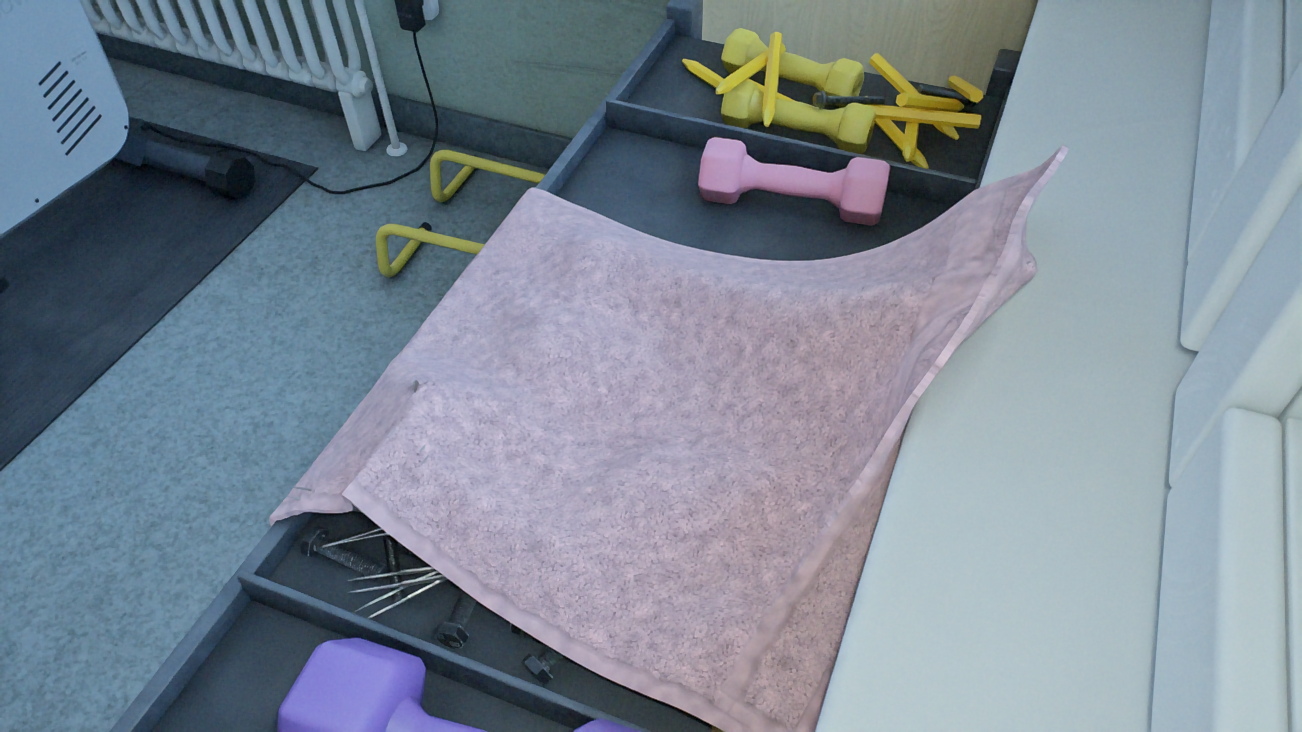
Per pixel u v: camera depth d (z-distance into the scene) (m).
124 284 1.950
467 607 0.616
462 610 0.613
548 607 0.581
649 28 1.850
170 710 0.588
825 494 0.590
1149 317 0.541
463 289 0.788
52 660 1.436
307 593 0.637
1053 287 0.558
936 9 1.075
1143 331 0.534
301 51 2.163
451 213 2.093
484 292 0.782
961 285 0.543
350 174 2.185
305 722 0.509
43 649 1.448
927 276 0.571
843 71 0.964
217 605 0.615
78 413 1.740
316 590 0.638
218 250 2.014
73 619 1.478
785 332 0.638
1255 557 0.329
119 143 2.021
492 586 0.591
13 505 1.614
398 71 2.174
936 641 0.417
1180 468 0.410
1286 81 0.513
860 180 0.836
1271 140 0.423
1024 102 0.678
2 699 1.400
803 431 0.620
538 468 0.638
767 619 0.515
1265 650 0.307
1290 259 0.351
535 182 1.944
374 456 0.603
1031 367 0.518
